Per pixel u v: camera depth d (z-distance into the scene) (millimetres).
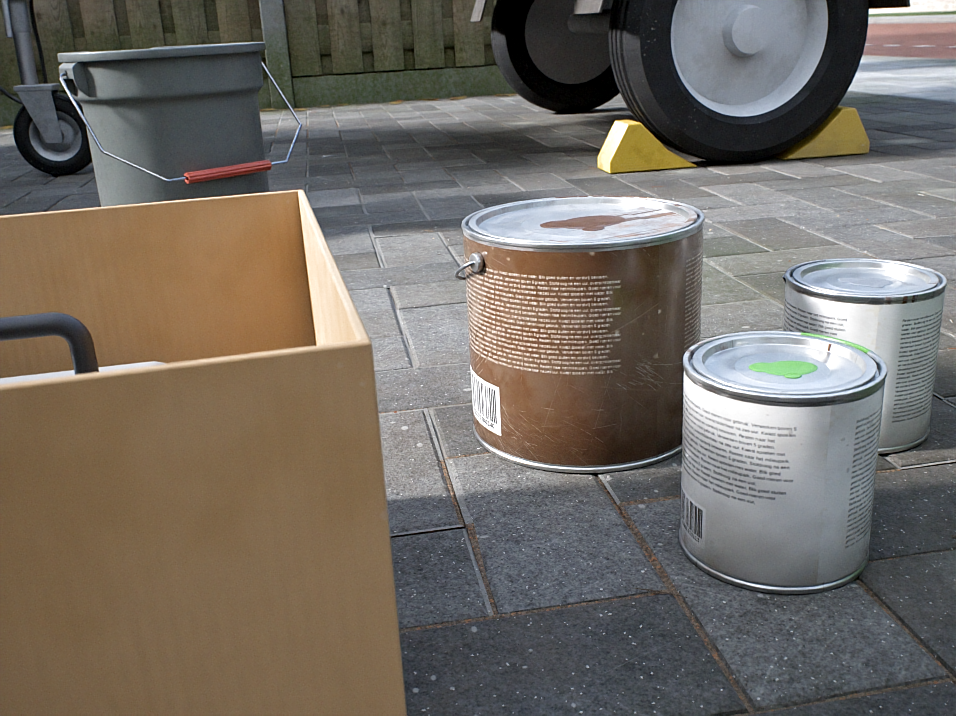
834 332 673
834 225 1420
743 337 585
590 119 3081
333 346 291
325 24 4161
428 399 839
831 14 1938
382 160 2378
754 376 534
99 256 567
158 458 289
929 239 1307
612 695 460
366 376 296
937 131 2365
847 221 1441
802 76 1988
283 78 4148
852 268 744
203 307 592
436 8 4188
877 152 2090
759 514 520
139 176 1471
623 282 639
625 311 647
